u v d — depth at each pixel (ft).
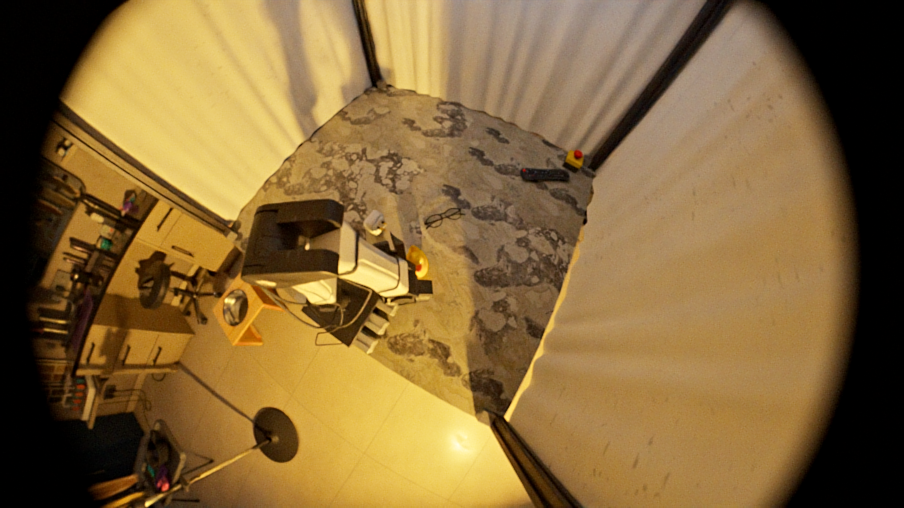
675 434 0.460
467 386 1.811
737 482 0.194
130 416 2.702
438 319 1.999
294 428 3.377
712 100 0.723
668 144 1.161
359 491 3.087
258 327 4.056
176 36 0.735
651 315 0.883
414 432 3.542
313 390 3.714
